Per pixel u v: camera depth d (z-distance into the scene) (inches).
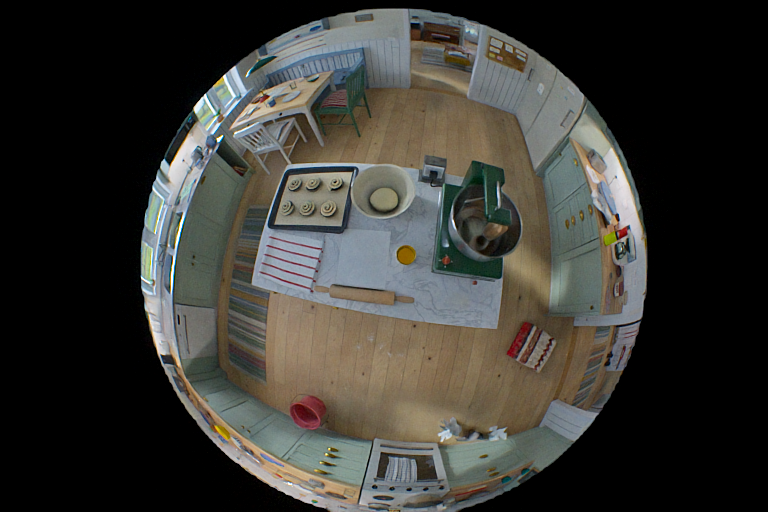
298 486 19.99
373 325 66.53
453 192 32.60
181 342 35.70
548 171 65.41
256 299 68.82
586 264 43.05
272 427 43.62
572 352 59.73
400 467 36.33
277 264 35.92
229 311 68.11
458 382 61.82
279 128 60.92
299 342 65.89
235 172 65.33
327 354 65.01
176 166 30.78
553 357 60.63
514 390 59.48
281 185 38.53
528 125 70.56
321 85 54.77
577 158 41.49
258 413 47.96
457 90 87.85
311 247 36.24
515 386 59.82
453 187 32.77
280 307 68.31
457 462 40.18
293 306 68.28
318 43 44.44
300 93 53.22
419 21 73.03
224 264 72.30
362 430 58.90
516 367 61.42
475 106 84.51
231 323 67.14
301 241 36.54
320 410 55.95
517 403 58.00
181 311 40.07
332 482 24.01
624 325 44.08
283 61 51.80
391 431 58.66
